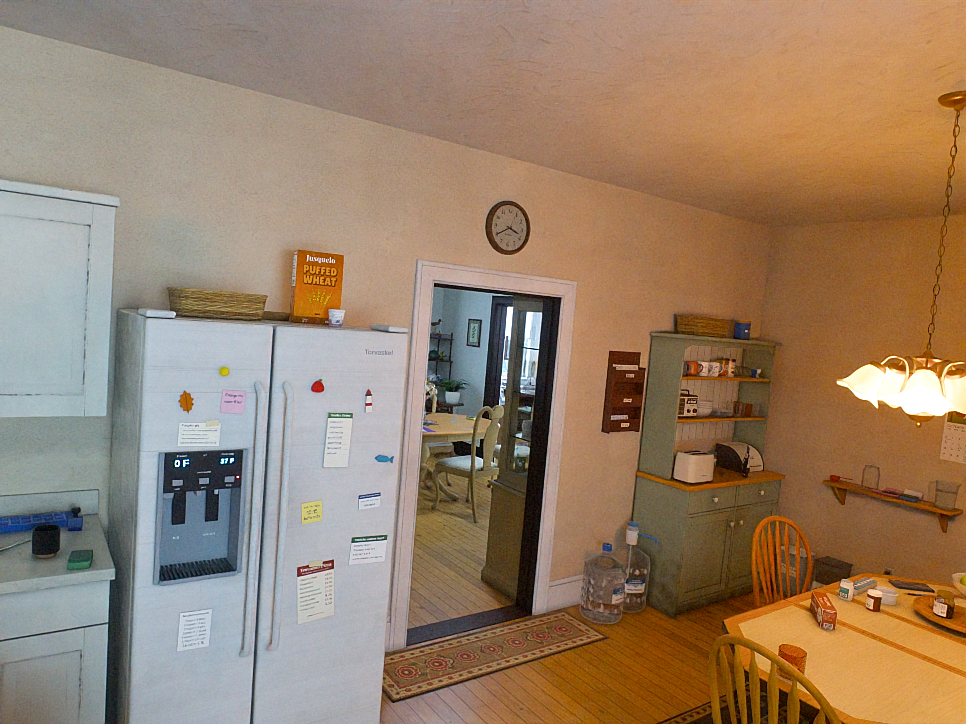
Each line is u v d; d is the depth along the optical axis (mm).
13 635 2030
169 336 2013
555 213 3904
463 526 5777
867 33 1867
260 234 2942
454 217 3509
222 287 2873
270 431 2232
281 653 2332
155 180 2678
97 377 2353
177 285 2768
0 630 2009
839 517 4690
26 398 2237
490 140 3351
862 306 4602
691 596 4333
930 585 3114
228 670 2229
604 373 4283
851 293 4666
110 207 2320
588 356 4184
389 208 3288
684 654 3781
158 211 2697
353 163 3155
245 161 2871
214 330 2087
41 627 2072
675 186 4036
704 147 3149
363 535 2470
